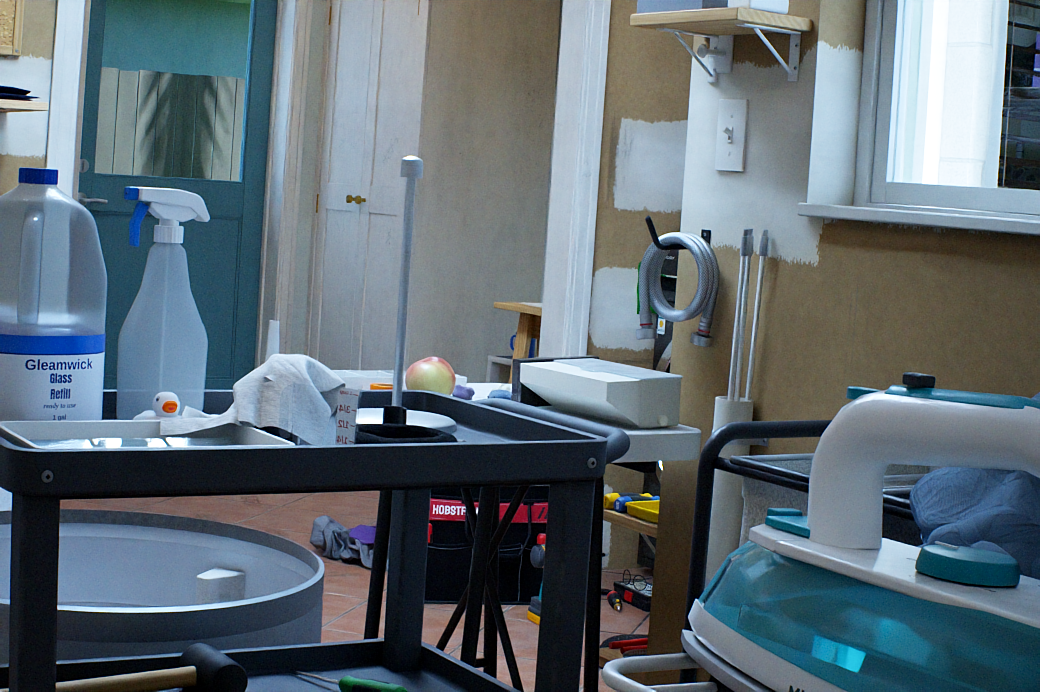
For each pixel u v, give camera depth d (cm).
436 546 465.3
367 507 599.1
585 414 285.7
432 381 282.4
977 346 232.9
